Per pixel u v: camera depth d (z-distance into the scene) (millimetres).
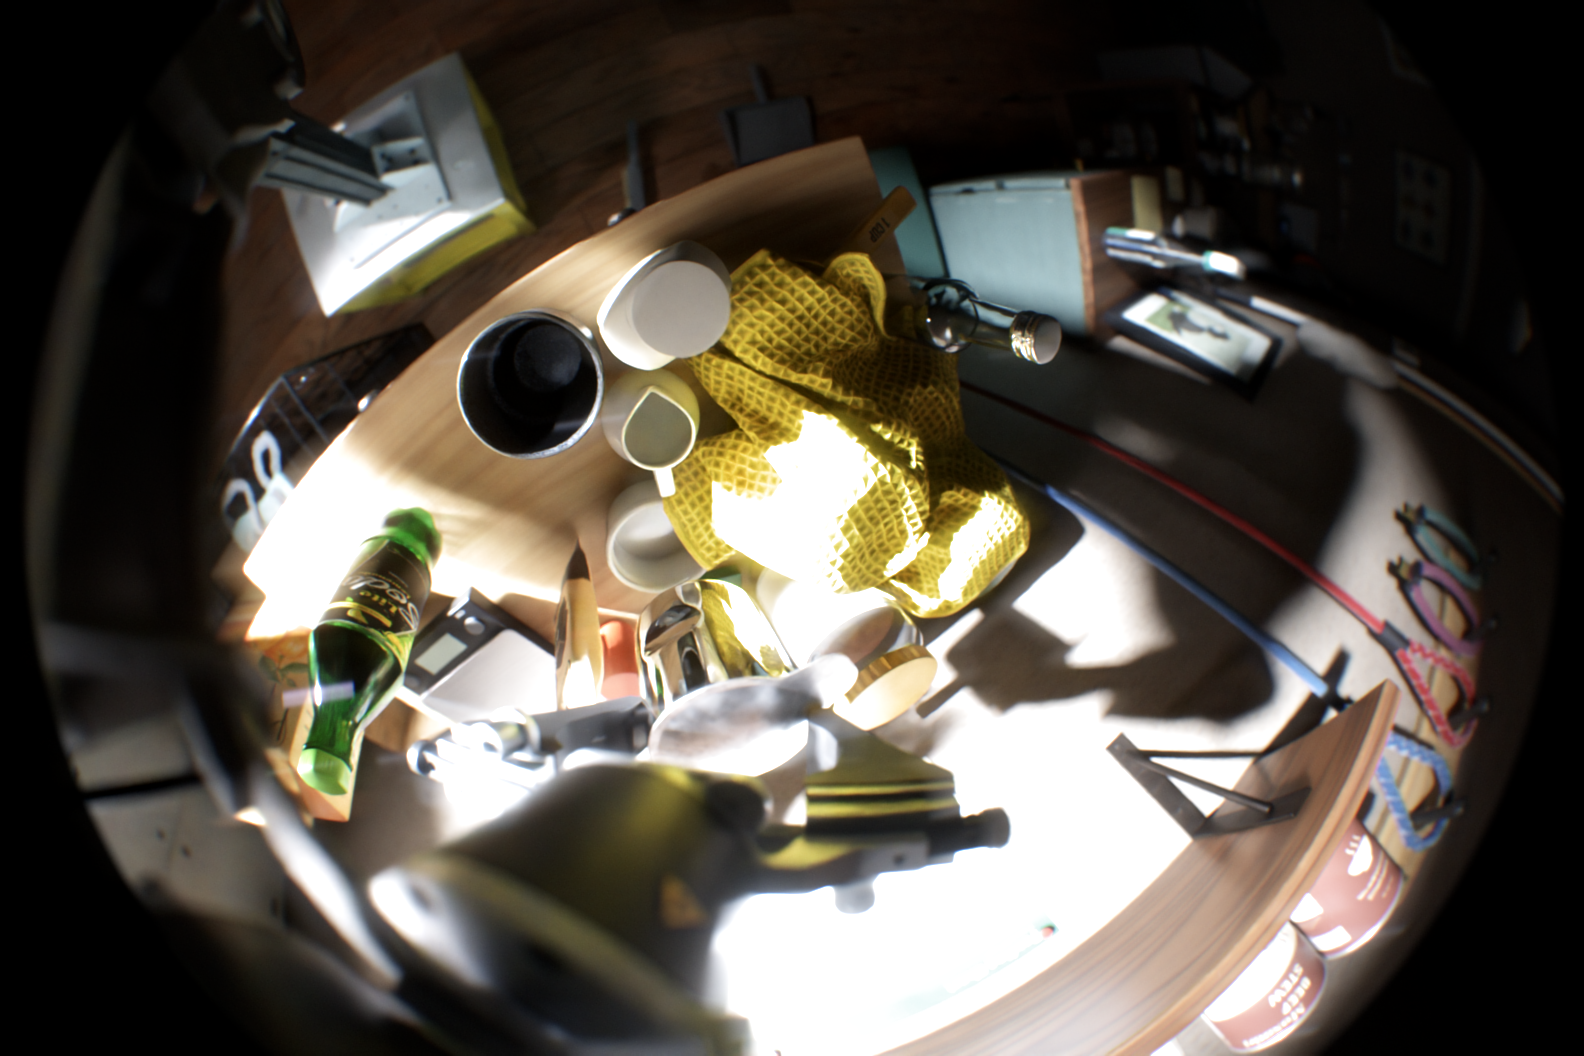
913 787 93
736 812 75
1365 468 245
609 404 257
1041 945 171
